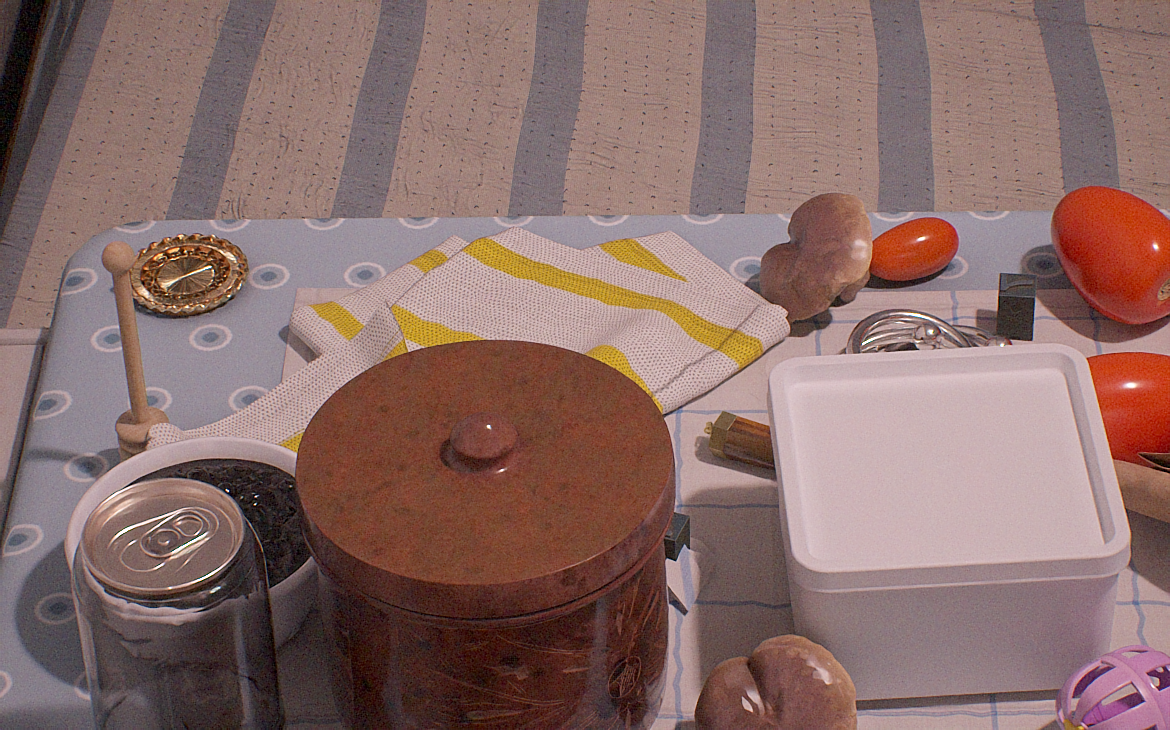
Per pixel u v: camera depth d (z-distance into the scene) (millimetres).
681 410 1359
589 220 1459
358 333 1384
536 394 1199
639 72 2138
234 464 1286
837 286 1372
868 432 1244
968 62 2135
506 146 2083
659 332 1371
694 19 2181
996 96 2106
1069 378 1263
